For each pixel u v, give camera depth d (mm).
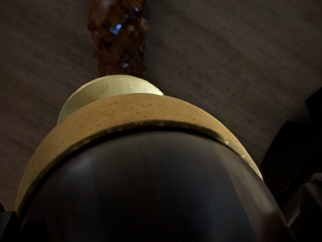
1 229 83
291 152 331
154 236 75
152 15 317
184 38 325
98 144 92
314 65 336
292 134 343
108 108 99
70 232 80
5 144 359
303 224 92
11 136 356
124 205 79
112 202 80
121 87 129
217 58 332
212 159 88
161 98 103
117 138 92
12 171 370
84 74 335
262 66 336
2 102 343
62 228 81
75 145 93
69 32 321
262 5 316
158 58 331
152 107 98
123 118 95
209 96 345
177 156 86
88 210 80
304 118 356
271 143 361
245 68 336
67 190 86
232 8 316
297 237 288
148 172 83
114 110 97
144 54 329
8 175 371
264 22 321
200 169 85
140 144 88
